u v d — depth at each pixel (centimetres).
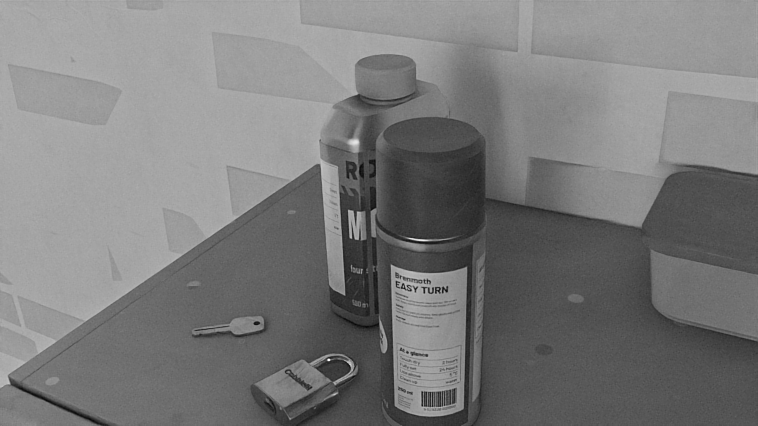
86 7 88.7
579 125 67.0
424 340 43.1
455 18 68.2
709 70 60.1
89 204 103.3
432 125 41.8
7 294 122.8
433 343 43.1
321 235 68.2
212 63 83.3
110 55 90.0
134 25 86.3
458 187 39.4
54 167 103.6
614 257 63.7
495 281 61.1
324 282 61.6
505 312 57.4
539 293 59.4
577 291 59.5
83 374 52.2
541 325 55.9
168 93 88.1
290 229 69.2
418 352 43.5
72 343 55.3
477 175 40.0
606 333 54.8
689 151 63.4
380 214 41.7
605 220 69.4
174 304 59.4
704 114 61.6
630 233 67.1
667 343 53.6
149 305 59.3
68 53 93.2
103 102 93.8
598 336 54.5
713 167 63.0
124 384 51.2
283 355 53.6
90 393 50.5
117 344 55.1
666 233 52.9
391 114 50.9
